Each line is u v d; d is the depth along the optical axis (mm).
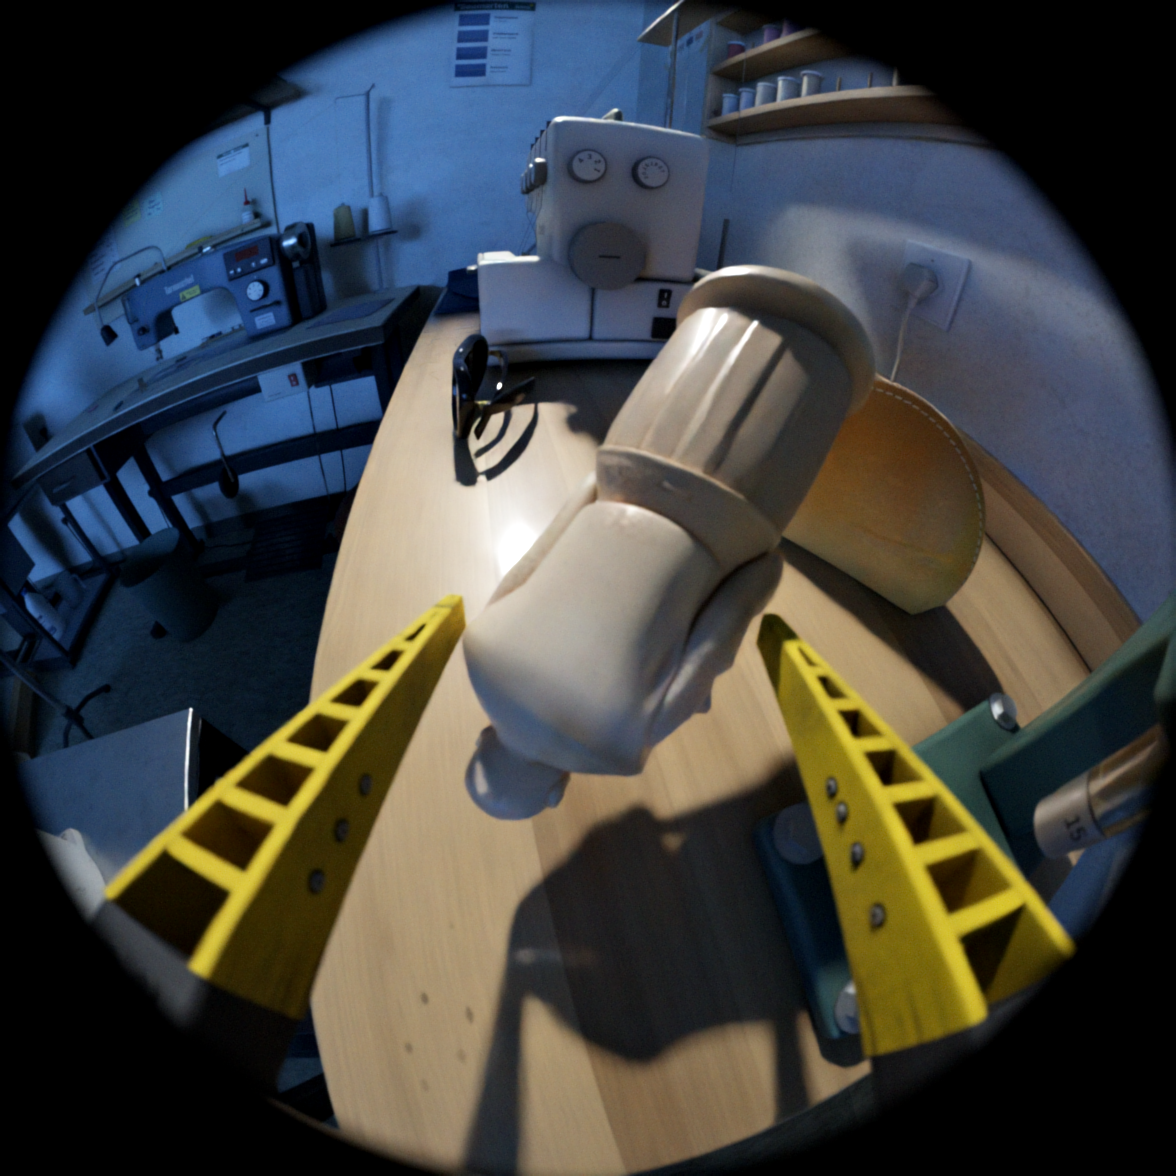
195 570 957
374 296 834
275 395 601
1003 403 237
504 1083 68
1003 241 165
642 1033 83
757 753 151
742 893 115
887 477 181
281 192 597
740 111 311
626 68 548
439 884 114
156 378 593
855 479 193
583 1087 69
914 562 187
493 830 129
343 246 791
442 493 253
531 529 232
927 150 176
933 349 294
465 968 95
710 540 90
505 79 532
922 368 316
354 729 56
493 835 128
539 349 390
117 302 543
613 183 271
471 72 497
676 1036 82
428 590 199
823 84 216
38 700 664
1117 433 134
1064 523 202
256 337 662
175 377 546
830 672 75
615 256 307
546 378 390
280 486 1280
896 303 309
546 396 358
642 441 97
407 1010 82
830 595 210
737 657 182
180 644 963
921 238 247
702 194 288
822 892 102
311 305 685
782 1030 79
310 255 630
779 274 89
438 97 538
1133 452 124
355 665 168
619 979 96
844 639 190
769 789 141
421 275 932
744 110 304
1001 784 109
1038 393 198
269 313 629
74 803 175
